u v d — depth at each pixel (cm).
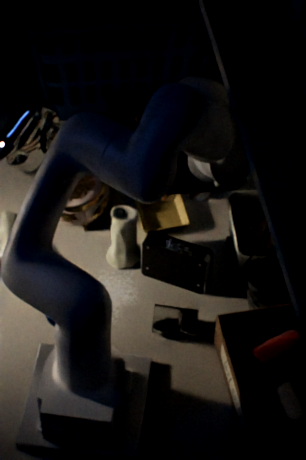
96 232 187.0
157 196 139.8
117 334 173.0
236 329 171.3
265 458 155.2
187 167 167.7
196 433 161.6
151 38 204.1
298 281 122.5
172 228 186.6
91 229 187.4
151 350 171.2
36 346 171.1
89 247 184.8
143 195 138.6
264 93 143.2
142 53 191.9
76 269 144.2
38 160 191.9
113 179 139.9
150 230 185.0
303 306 120.2
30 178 195.1
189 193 182.4
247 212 187.8
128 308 176.5
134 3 220.7
